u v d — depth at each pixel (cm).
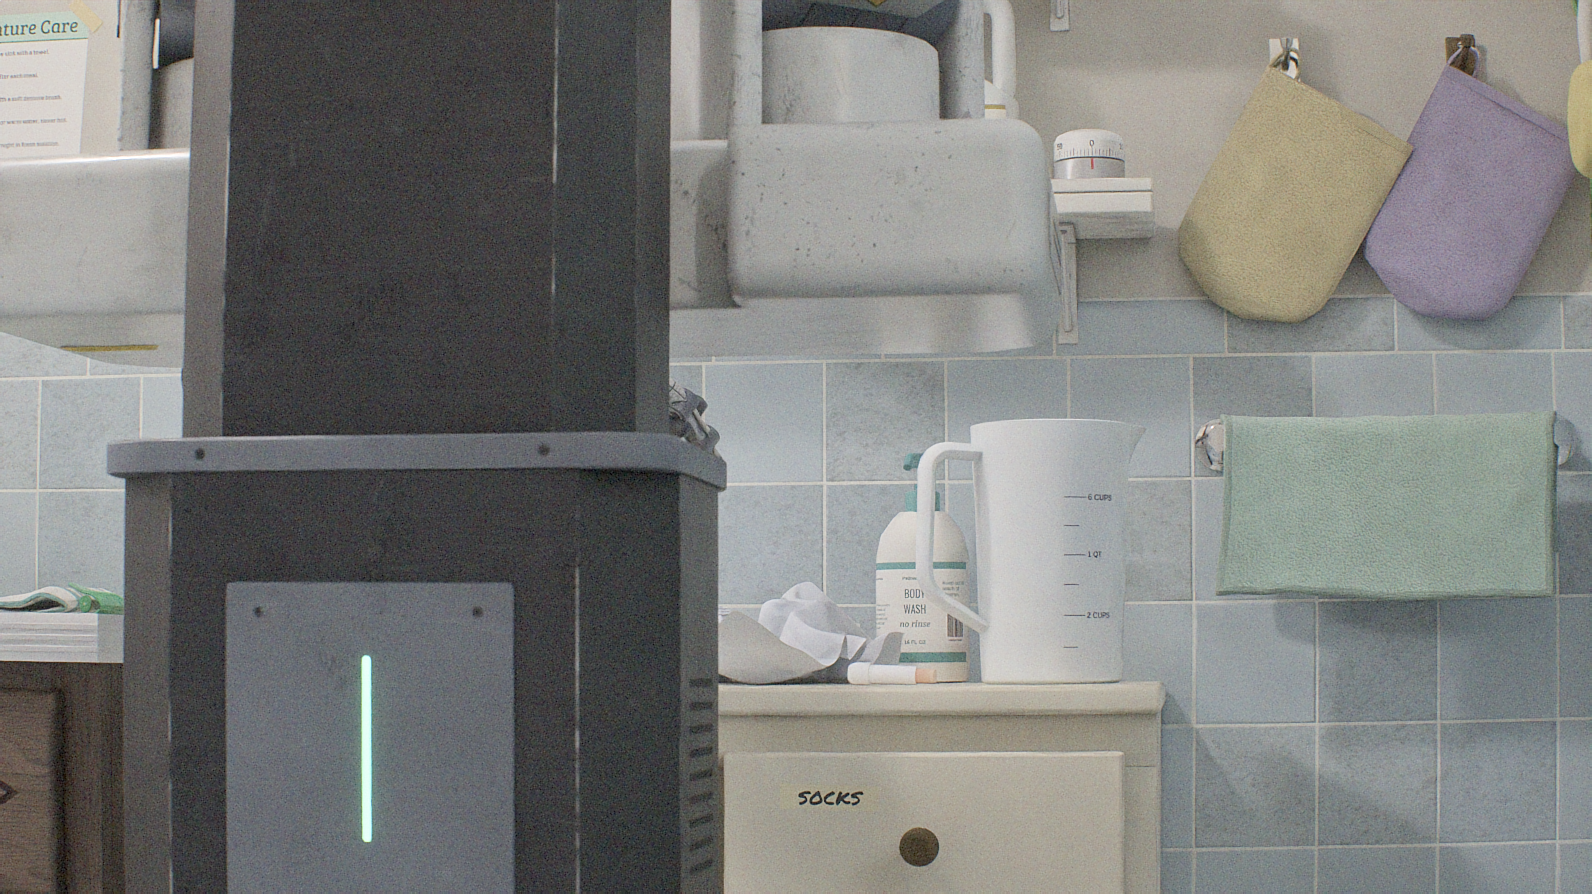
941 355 238.7
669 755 120.8
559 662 118.3
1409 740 229.5
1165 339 235.8
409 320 122.9
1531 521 221.7
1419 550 223.1
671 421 193.4
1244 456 225.8
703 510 128.4
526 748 118.2
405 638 119.1
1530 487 221.6
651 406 128.3
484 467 119.4
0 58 255.9
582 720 118.1
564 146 122.9
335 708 119.3
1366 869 229.1
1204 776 232.0
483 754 118.2
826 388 240.1
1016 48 240.5
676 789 120.9
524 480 119.2
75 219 138.5
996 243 131.6
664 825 120.4
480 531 119.3
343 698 119.3
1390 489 224.1
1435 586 222.2
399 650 119.1
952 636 227.8
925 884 197.9
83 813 186.4
